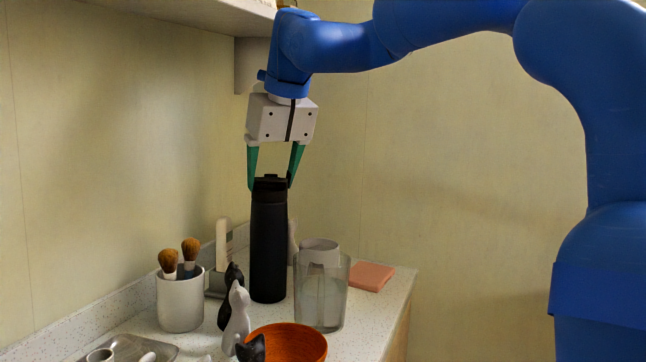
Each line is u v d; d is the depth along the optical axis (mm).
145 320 782
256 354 527
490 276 1011
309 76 712
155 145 823
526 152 943
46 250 635
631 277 290
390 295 915
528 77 918
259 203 826
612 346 301
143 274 828
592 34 335
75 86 652
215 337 738
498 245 994
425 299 1073
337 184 1102
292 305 857
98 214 715
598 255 304
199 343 719
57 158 636
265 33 928
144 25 767
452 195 1010
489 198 984
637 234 293
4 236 576
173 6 644
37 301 630
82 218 687
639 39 323
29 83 586
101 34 685
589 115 366
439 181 1015
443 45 964
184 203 922
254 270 853
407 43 526
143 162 798
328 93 1071
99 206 716
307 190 1132
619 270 295
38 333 623
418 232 1052
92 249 711
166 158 855
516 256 985
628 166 347
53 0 606
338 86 1060
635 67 326
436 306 1066
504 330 1020
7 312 590
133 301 788
